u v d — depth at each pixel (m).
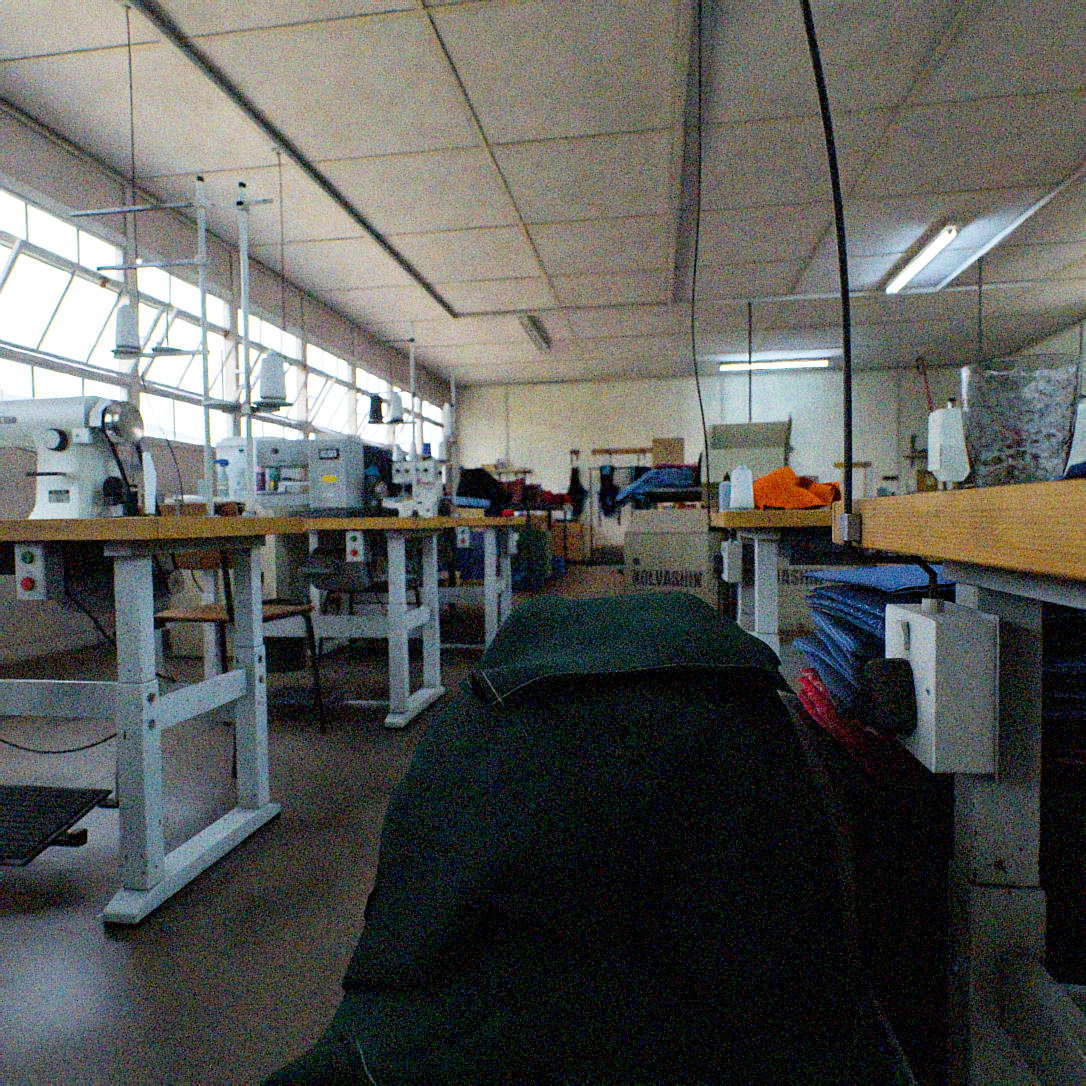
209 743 2.419
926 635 0.548
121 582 1.340
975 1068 0.577
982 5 3.216
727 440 5.020
